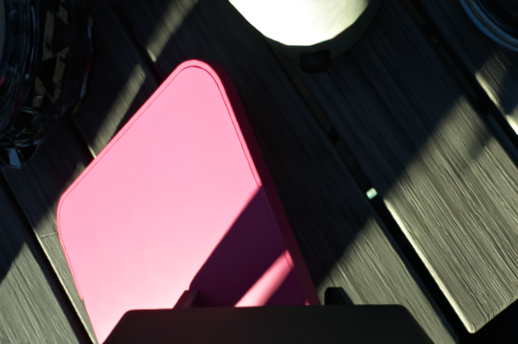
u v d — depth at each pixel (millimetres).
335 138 212
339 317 116
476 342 692
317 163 200
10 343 260
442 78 183
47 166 246
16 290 257
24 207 252
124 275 209
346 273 198
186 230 183
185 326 113
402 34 186
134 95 227
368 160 193
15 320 258
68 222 228
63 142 242
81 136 248
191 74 169
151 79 225
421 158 186
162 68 222
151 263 198
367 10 160
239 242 169
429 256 187
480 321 183
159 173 187
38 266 251
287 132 204
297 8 115
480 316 182
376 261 194
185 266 186
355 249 197
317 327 111
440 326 187
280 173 205
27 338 256
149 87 224
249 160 160
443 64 182
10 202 257
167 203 187
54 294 249
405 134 188
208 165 171
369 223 194
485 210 180
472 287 183
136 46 230
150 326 114
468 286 183
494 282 180
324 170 199
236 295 173
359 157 194
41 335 253
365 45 191
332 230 199
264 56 205
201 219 178
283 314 118
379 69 190
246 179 162
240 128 161
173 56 220
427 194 186
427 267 189
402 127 188
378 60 190
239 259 170
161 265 194
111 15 230
